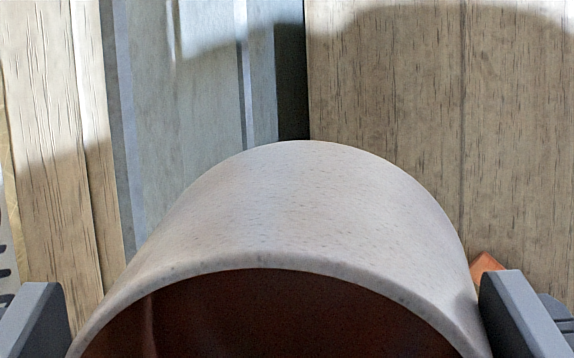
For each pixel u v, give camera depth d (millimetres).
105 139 211
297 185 148
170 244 131
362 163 171
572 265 453
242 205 139
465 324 122
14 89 175
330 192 146
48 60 186
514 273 141
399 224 143
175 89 372
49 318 135
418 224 150
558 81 425
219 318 208
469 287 149
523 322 123
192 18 411
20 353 117
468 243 476
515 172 451
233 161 177
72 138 197
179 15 399
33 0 178
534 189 449
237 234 125
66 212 197
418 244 139
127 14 330
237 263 117
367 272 116
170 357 200
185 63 409
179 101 407
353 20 463
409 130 470
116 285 131
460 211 472
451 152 463
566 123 430
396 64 461
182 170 384
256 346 209
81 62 198
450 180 469
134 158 347
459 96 451
